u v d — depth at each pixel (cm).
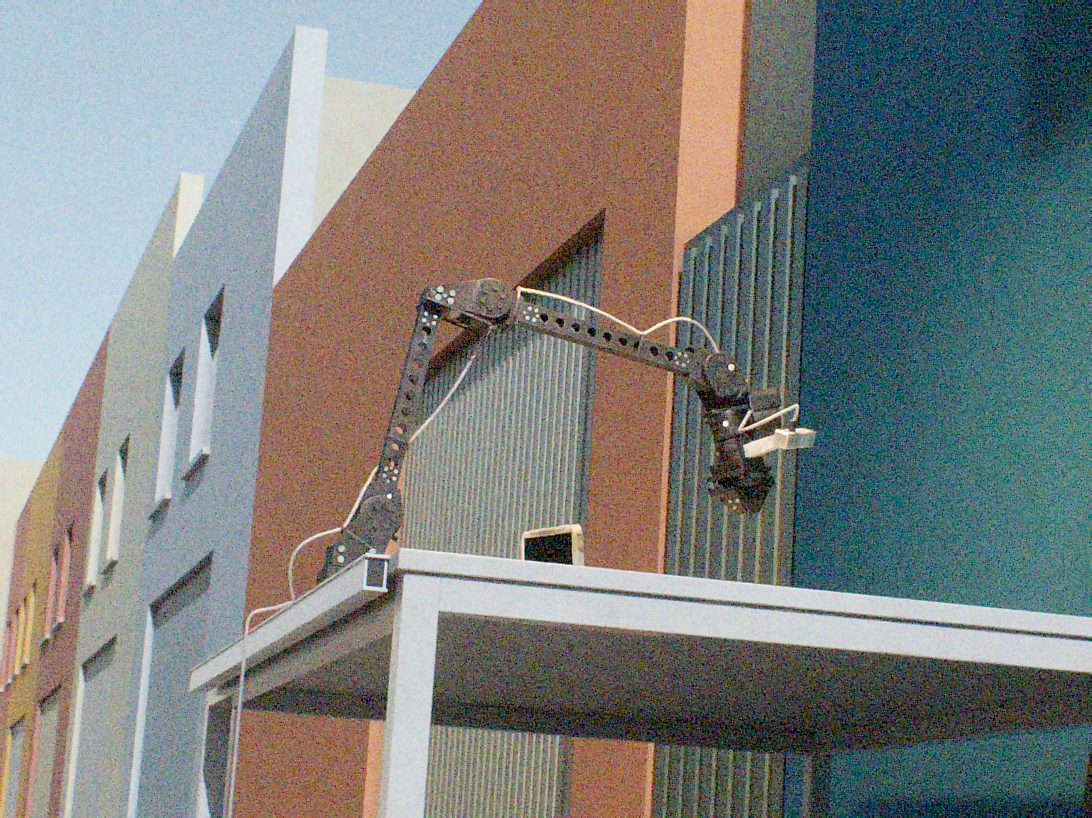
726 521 592.2
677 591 280.6
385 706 451.1
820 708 417.1
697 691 399.6
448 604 273.6
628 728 463.6
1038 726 379.0
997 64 467.0
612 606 279.1
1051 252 434.9
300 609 320.3
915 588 475.0
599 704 437.3
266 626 351.0
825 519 525.5
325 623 312.5
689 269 642.8
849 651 287.8
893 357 499.6
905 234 501.2
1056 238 433.6
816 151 558.1
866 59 534.4
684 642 328.3
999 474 444.7
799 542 538.9
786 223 573.9
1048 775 412.4
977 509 452.0
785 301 568.9
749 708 426.0
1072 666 294.1
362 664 388.9
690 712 442.3
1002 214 456.8
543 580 276.3
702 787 584.0
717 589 282.1
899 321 498.8
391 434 357.9
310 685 435.2
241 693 347.3
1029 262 443.1
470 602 274.4
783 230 575.4
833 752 462.3
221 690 426.0
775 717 441.6
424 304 362.8
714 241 625.1
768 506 562.9
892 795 473.9
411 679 270.7
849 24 547.2
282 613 336.2
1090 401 413.7
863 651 286.9
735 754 568.3
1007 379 446.2
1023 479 434.9
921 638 289.2
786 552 547.9
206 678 416.8
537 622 278.0
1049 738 413.6
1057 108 439.5
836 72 551.6
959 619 290.0
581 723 461.1
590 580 277.9
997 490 444.7
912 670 345.9
